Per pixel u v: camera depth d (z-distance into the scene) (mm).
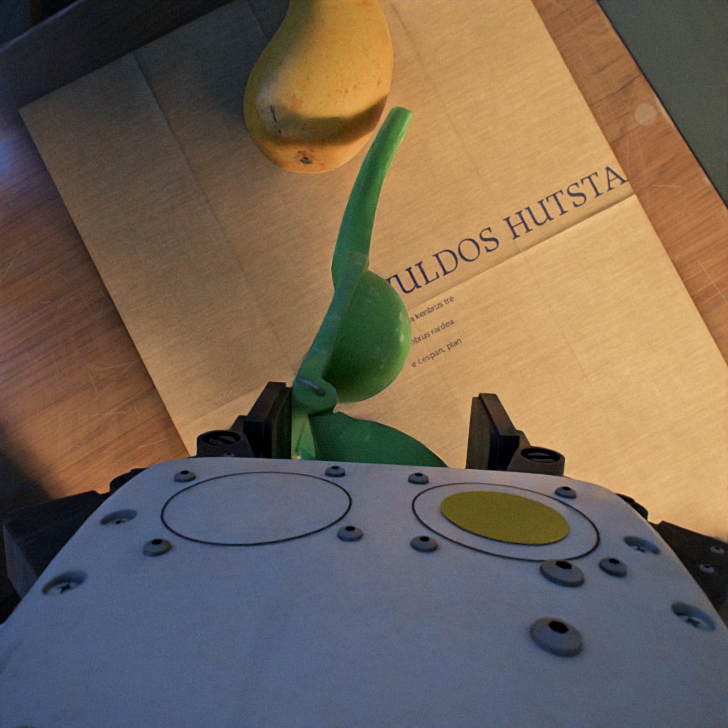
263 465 127
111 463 380
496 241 379
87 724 61
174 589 82
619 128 385
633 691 69
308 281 379
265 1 386
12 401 382
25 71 390
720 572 126
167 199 381
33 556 119
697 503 372
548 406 375
